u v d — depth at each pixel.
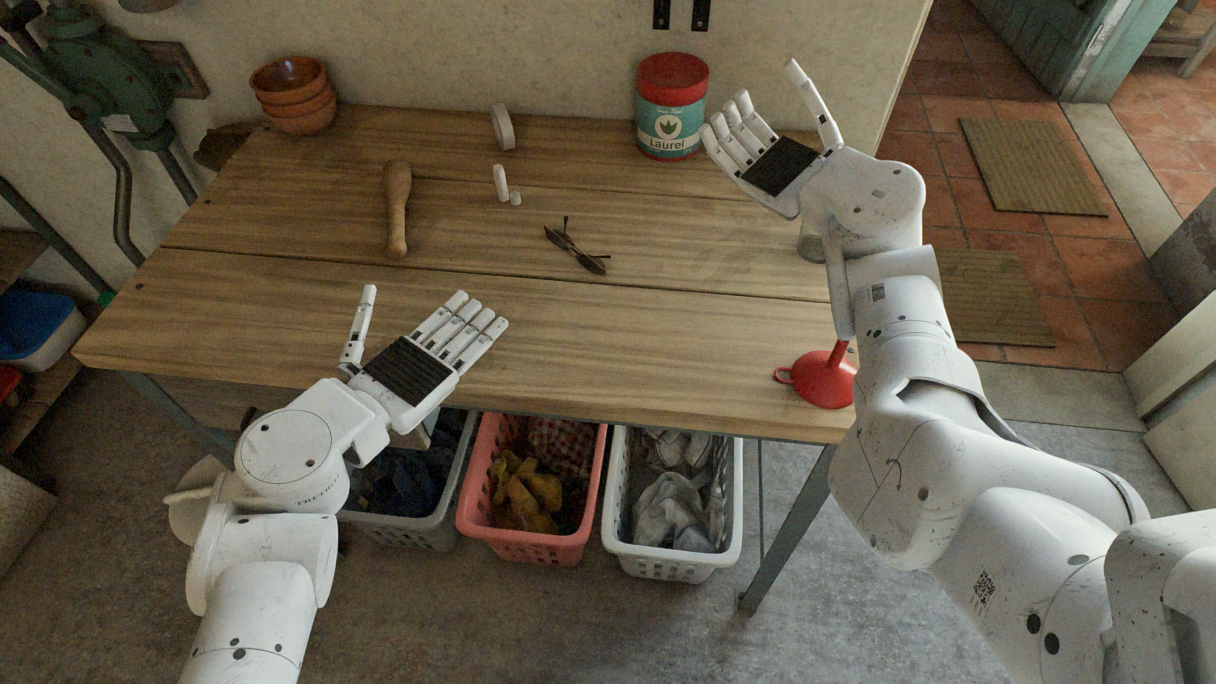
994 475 0.323
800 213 0.699
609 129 1.075
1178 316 1.893
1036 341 1.824
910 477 0.338
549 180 0.991
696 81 0.925
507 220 0.933
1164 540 0.189
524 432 1.661
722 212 0.937
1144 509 0.325
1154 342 1.830
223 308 0.832
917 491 0.328
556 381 0.751
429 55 1.054
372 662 1.332
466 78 1.079
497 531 1.230
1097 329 1.863
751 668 1.314
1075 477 0.334
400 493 1.446
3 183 1.419
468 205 0.956
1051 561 0.263
